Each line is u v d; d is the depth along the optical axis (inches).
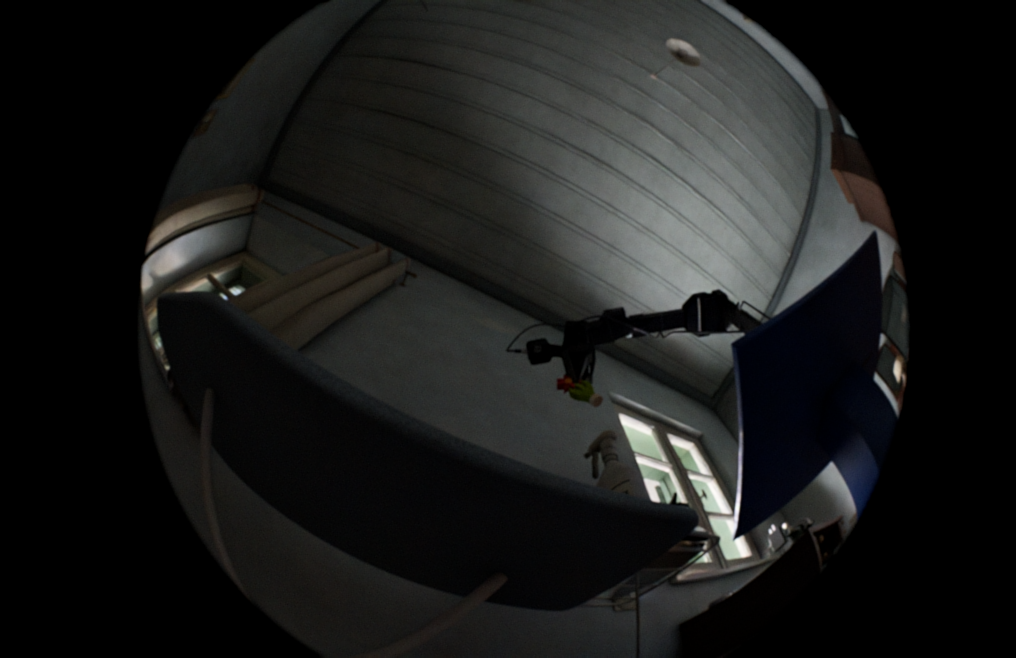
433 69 69.87
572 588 16.12
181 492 6.39
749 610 11.91
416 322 58.01
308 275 37.84
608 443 23.42
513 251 90.57
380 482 12.25
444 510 12.76
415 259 89.85
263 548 11.86
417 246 89.27
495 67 70.56
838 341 9.71
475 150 80.44
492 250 90.44
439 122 76.96
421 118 75.85
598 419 59.39
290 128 72.03
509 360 63.54
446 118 76.59
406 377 42.77
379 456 11.68
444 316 66.41
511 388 54.53
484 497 12.35
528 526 13.11
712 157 78.64
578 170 82.49
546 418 51.37
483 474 11.85
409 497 12.52
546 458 42.13
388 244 88.04
